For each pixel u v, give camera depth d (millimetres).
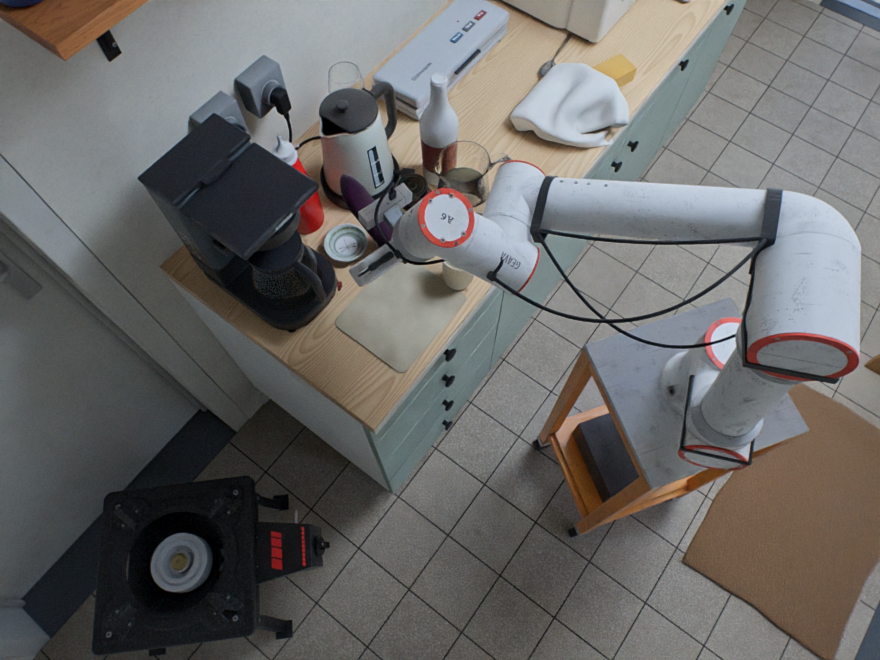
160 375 1849
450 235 833
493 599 1903
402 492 2038
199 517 1757
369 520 2001
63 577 1928
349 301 1312
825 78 2795
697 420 1056
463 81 1569
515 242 874
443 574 1933
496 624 1874
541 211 886
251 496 1667
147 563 1706
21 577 1834
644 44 1624
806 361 729
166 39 1049
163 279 1383
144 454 2017
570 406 1676
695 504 2019
